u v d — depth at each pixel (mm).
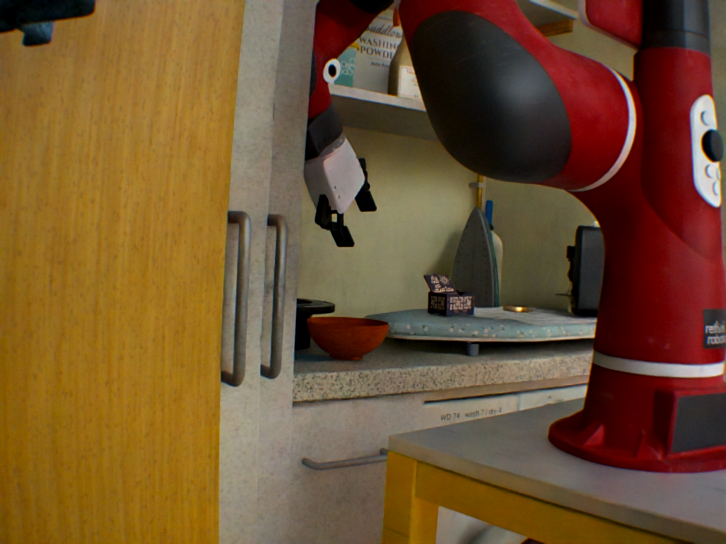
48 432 658
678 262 655
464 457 657
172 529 739
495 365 1151
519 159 613
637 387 659
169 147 710
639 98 688
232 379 761
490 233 1711
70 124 650
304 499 995
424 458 688
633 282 671
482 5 605
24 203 631
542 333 1228
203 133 729
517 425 789
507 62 589
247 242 750
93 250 674
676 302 649
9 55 608
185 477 745
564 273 1690
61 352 662
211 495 763
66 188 653
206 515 761
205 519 760
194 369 743
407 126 1604
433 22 615
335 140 1157
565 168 653
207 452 758
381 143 1717
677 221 661
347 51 1336
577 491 566
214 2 721
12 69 611
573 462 650
